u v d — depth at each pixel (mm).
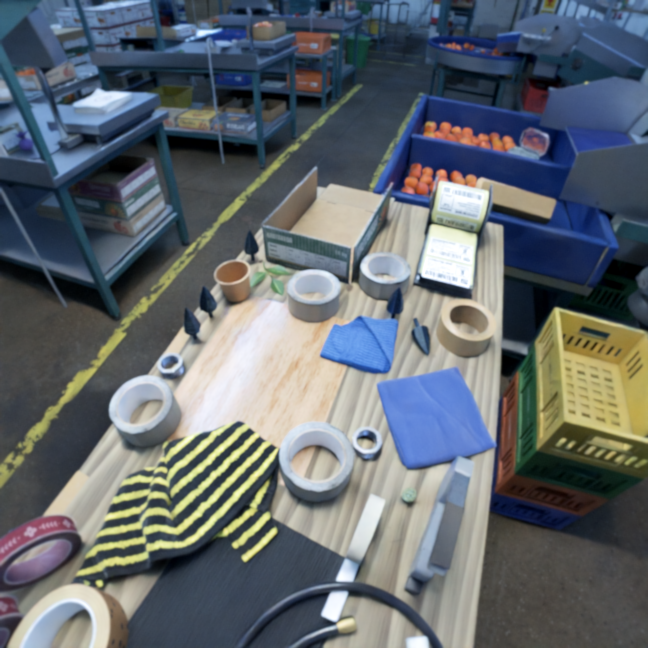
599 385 1103
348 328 748
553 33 2995
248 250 870
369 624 430
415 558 463
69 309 1978
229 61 2513
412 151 1689
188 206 2681
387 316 790
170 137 3592
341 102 4306
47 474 1362
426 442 589
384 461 582
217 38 3958
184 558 474
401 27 8950
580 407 1047
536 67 3212
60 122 1431
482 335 694
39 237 2019
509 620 1069
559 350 998
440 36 3809
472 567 473
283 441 549
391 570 474
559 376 952
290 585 457
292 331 758
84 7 3929
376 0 6014
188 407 639
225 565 471
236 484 530
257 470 549
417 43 7354
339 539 503
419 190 1521
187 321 696
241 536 492
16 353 1763
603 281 1713
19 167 1342
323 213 1041
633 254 1251
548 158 1912
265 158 3212
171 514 493
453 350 721
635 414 994
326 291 820
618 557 1180
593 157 1099
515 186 1628
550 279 1238
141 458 575
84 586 407
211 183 2911
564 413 863
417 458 575
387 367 695
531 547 1215
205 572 464
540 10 4954
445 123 2034
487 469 570
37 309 1976
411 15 9267
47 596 399
